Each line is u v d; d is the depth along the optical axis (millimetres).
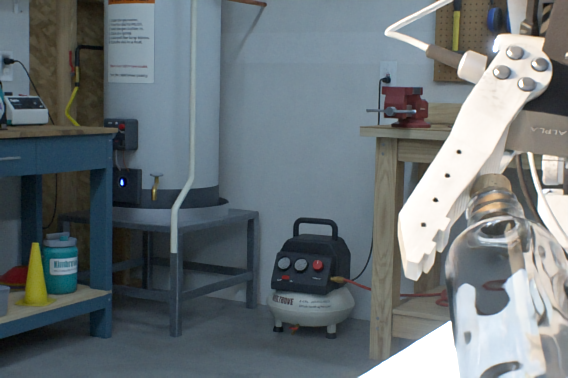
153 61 4037
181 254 3953
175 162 4096
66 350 3737
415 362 630
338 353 3782
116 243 4821
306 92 4403
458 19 3969
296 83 4425
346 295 4042
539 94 339
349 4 4265
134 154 4090
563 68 348
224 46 4601
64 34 4359
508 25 3823
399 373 605
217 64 4238
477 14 3959
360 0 4237
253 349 3812
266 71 4498
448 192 332
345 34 4285
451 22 4015
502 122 331
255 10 4503
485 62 362
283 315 3986
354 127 4297
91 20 4590
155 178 3998
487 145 335
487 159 336
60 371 3464
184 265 4709
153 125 4064
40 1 4281
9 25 3989
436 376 561
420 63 4122
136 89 4061
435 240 332
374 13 4209
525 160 3369
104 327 3917
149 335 3989
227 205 4307
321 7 4334
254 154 4564
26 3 4067
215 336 3997
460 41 4003
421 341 683
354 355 3759
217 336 3997
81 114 4571
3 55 3964
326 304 3941
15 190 4082
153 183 4088
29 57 4244
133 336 3967
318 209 4417
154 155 4076
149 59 4037
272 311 4046
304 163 4435
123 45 4070
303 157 4436
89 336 3951
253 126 4555
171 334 3974
